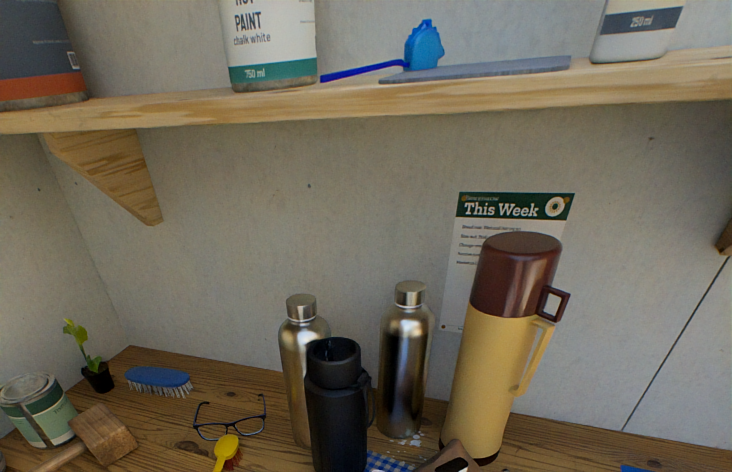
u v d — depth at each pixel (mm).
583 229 555
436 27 445
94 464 765
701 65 305
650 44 346
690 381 631
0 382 819
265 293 819
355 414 581
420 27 442
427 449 727
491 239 495
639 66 320
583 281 596
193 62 598
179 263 851
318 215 676
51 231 841
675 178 488
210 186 714
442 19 474
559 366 692
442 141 549
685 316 577
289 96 415
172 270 870
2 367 816
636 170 497
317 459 659
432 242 638
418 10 476
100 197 816
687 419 671
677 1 329
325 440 612
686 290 557
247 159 660
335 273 733
